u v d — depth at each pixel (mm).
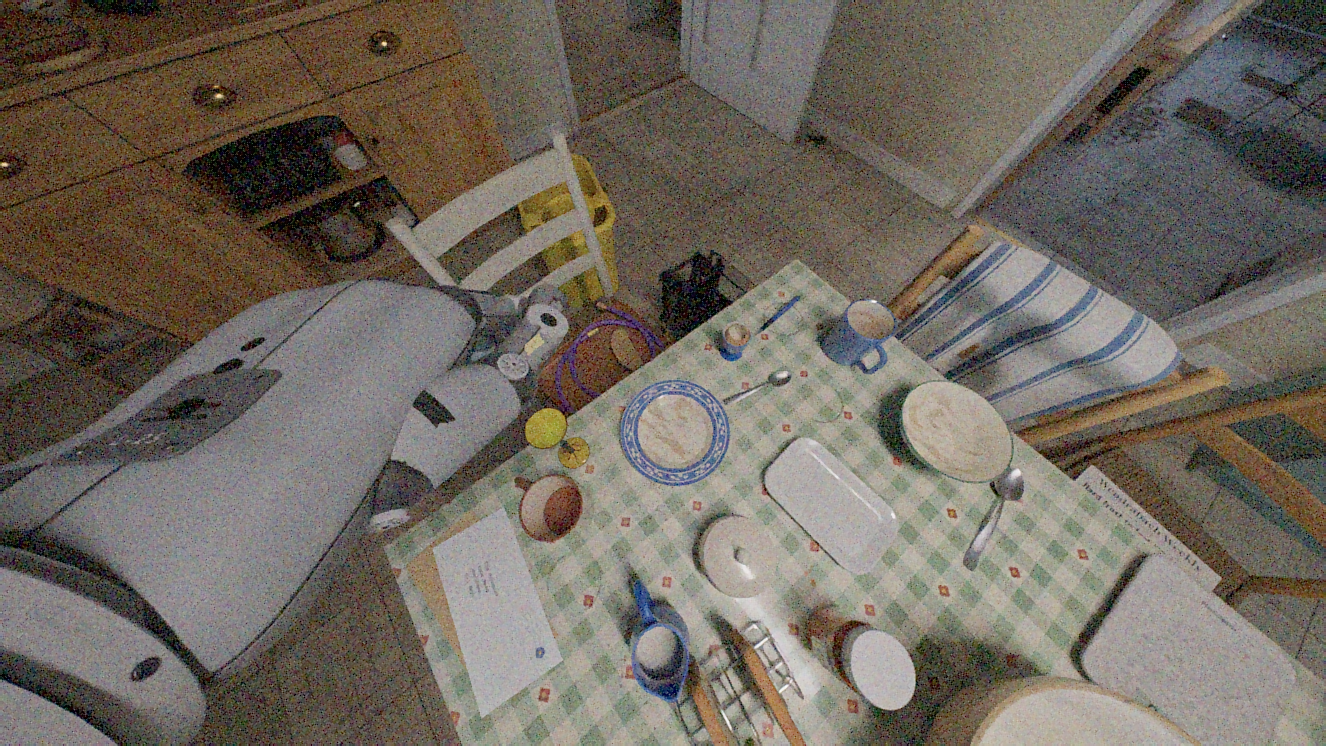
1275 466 673
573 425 569
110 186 962
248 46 939
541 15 1649
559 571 481
